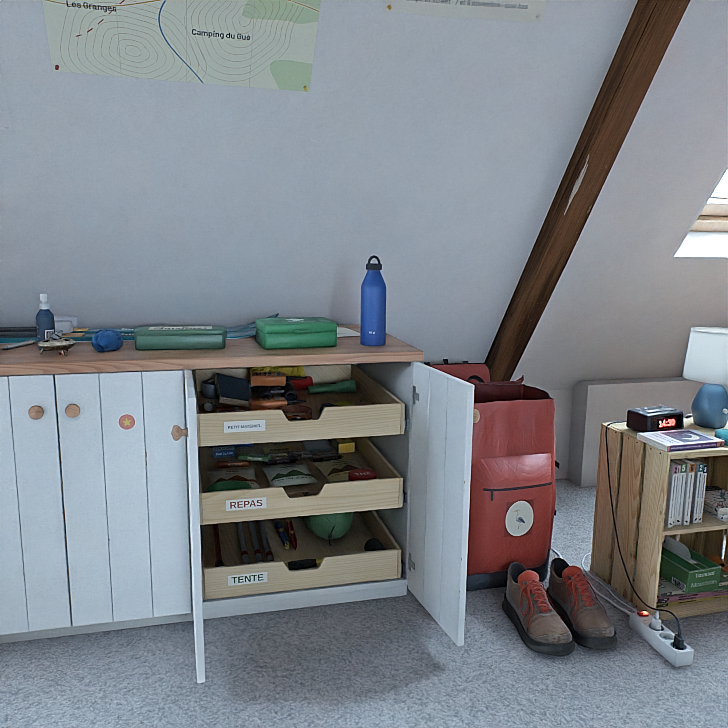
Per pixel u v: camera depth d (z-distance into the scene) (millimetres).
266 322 1953
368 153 1996
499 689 1685
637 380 3077
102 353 1834
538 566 2167
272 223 2115
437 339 2660
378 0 1685
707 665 1789
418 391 1911
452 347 2712
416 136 1984
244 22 1663
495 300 2557
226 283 2257
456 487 1727
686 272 2640
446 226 2252
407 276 2385
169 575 1875
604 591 2156
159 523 1843
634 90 1921
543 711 1609
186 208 2019
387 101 1886
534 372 2935
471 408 1658
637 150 2168
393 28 1742
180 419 1807
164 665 1762
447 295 2491
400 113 1920
